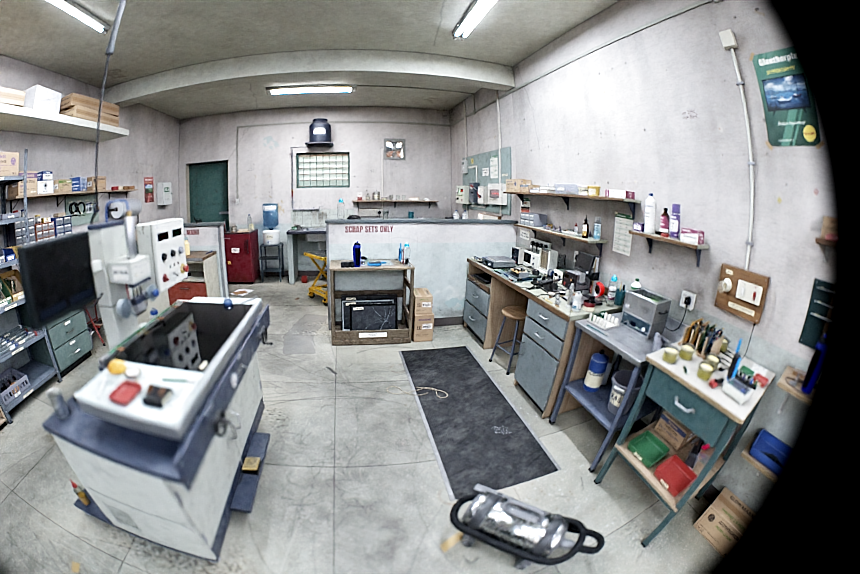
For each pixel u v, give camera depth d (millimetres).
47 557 351
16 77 1356
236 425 1361
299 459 1559
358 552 927
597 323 1436
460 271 3371
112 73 2488
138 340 1120
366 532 1047
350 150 5372
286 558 872
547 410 1701
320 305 4216
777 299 380
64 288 753
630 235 1599
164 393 768
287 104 4997
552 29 1908
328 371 2585
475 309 3055
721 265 796
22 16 844
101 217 3174
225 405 1019
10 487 570
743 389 366
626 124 1501
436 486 1316
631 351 1079
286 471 1453
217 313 1497
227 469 1135
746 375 427
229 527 1003
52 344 1778
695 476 466
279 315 3843
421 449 1627
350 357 2830
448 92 4244
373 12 2130
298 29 2407
